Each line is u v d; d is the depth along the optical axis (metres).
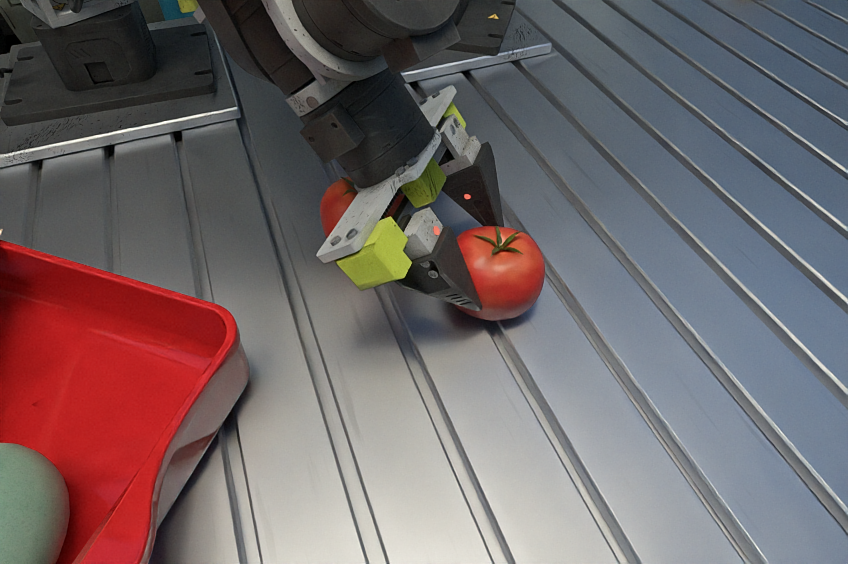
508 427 0.308
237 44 0.261
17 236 0.403
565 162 0.461
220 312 0.288
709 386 0.325
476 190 0.342
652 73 0.554
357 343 0.344
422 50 0.207
